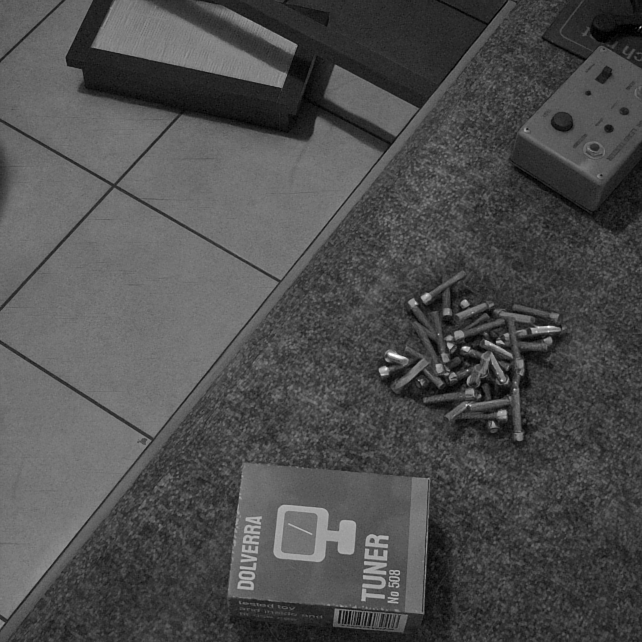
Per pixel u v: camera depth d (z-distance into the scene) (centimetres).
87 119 205.7
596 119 99.6
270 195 199.1
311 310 95.4
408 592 79.9
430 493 88.4
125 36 203.6
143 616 83.5
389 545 81.5
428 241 98.8
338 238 98.7
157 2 207.4
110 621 83.3
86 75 205.7
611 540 87.0
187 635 83.0
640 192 101.7
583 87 101.2
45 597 84.0
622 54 108.4
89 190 198.7
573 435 90.8
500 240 99.0
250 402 91.5
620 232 99.7
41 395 180.9
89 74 205.3
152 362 184.0
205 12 206.8
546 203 100.9
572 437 90.8
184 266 192.2
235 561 80.7
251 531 81.7
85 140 203.6
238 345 94.3
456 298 96.3
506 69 107.7
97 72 204.5
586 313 95.9
